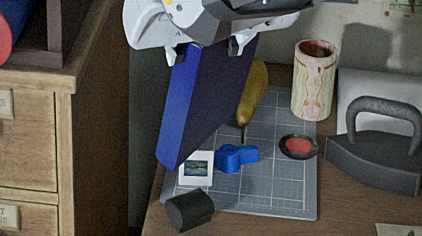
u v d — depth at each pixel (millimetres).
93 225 1388
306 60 1571
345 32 1757
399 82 1696
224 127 1586
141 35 994
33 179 1218
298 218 1394
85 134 1274
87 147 1296
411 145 1471
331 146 1505
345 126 1612
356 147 1487
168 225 1366
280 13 809
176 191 1430
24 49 1152
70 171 1208
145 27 984
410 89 1679
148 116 1871
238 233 1360
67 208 1232
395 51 1763
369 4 1729
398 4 1720
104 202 1471
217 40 807
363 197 1449
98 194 1411
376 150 1484
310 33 1764
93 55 1289
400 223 1400
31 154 1203
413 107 1447
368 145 1494
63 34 1145
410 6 1720
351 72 1716
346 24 1750
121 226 1673
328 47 1618
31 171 1214
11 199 1238
